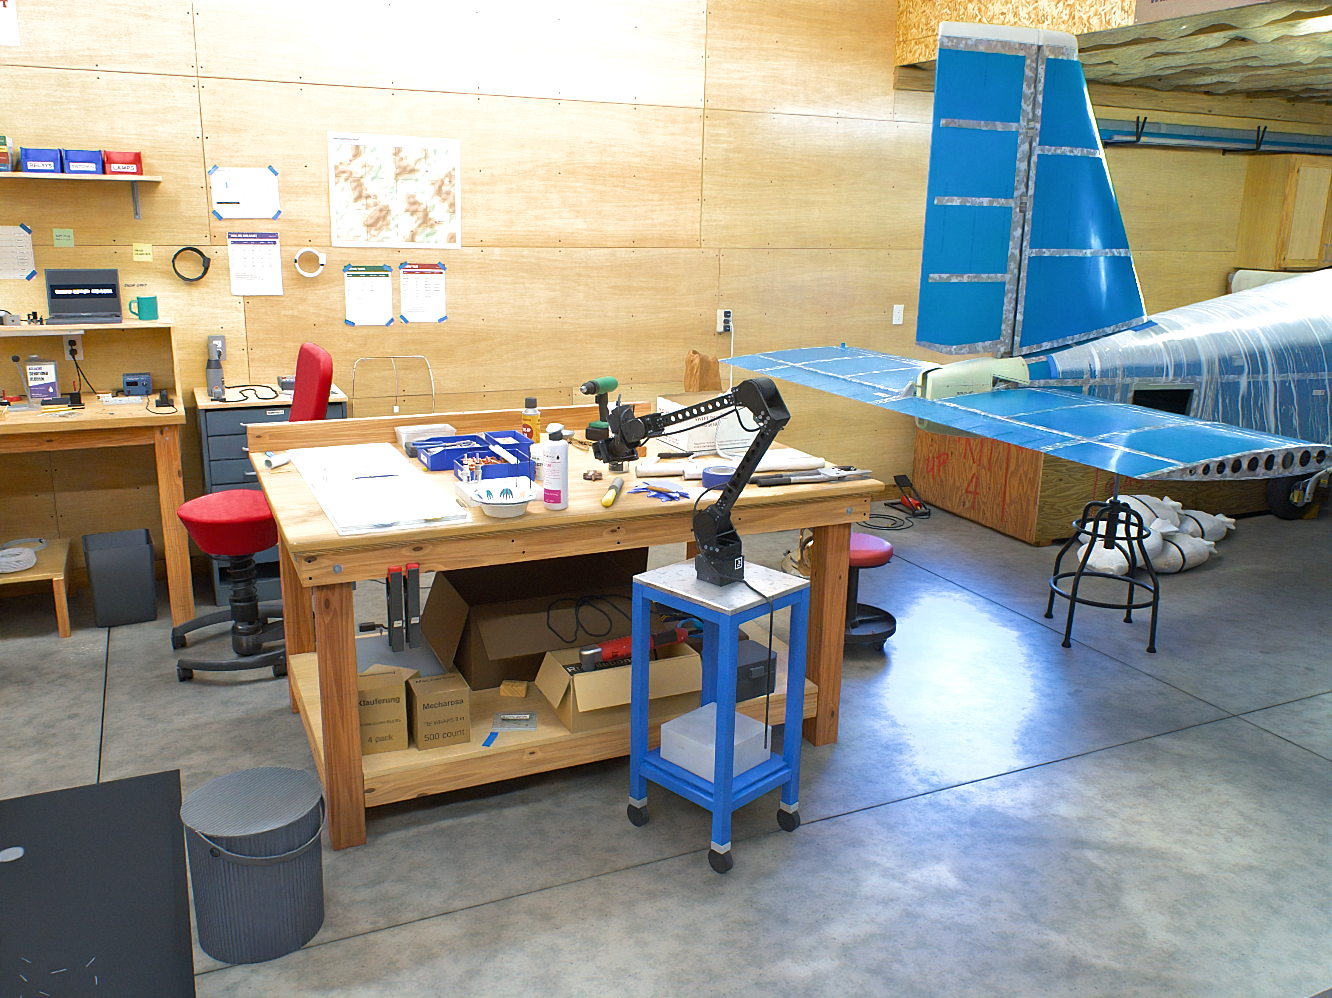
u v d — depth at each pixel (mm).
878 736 3723
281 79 4826
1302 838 3154
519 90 5274
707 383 4107
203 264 4827
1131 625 4791
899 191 6319
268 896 2516
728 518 2926
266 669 4153
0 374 4634
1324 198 7361
